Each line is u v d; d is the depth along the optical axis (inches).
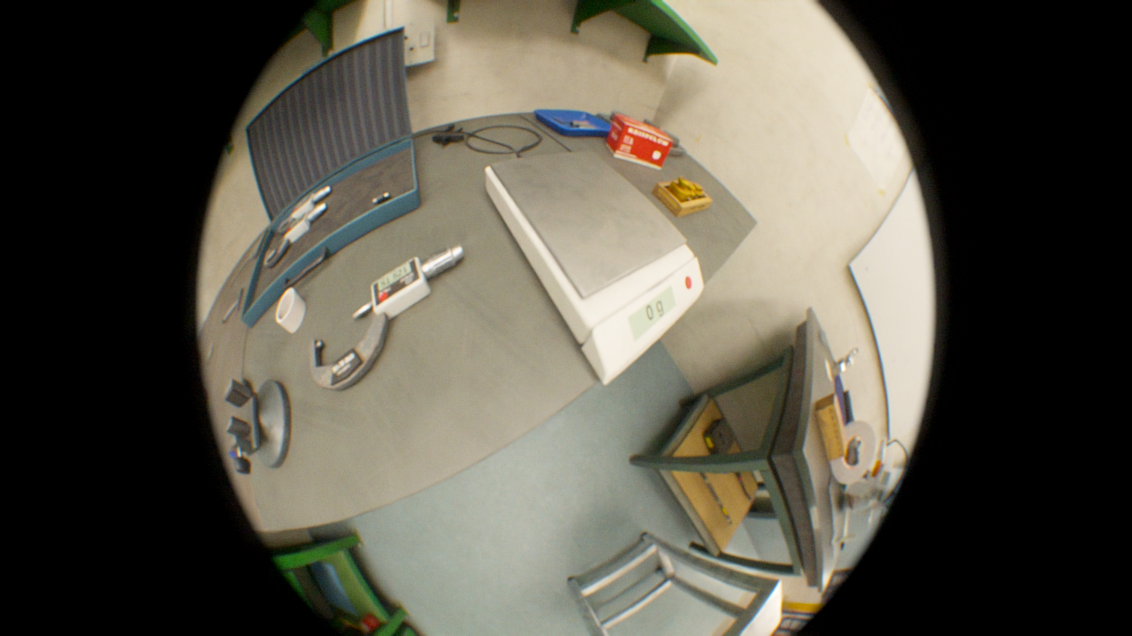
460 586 16.67
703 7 9.08
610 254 7.04
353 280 6.25
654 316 7.08
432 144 12.73
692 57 17.21
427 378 5.59
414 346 5.92
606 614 17.08
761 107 13.72
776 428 12.49
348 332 5.30
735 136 19.68
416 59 7.84
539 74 16.37
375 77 5.98
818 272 15.39
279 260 4.47
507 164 8.79
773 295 23.58
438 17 6.19
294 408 2.94
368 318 5.81
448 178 10.52
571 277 6.23
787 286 20.91
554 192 8.21
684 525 29.13
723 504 24.02
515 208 7.70
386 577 11.19
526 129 16.01
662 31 12.16
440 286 7.17
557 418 37.89
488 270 7.95
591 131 17.33
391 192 8.67
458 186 10.25
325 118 4.82
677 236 8.75
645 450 37.41
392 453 4.16
